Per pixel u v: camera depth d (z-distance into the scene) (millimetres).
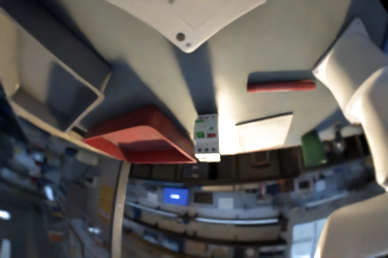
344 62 64
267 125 279
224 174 2215
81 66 115
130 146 515
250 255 1204
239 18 97
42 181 1013
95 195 637
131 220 2317
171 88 212
